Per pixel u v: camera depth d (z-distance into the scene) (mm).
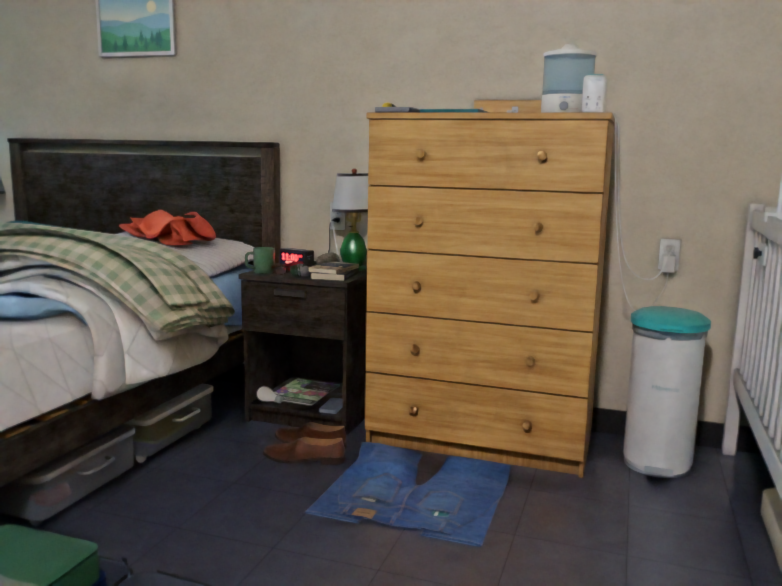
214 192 3152
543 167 2280
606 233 2703
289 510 2170
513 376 2427
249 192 3097
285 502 2218
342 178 2806
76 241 2171
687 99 2539
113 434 2283
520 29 2679
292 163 3068
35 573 1483
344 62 2919
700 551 1990
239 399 3130
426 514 2136
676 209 2611
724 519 2170
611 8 2568
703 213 2584
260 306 2743
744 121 2494
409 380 2552
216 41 3086
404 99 2865
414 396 2556
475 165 2348
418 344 2518
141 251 2256
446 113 2349
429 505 2196
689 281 2638
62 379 2018
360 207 2798
